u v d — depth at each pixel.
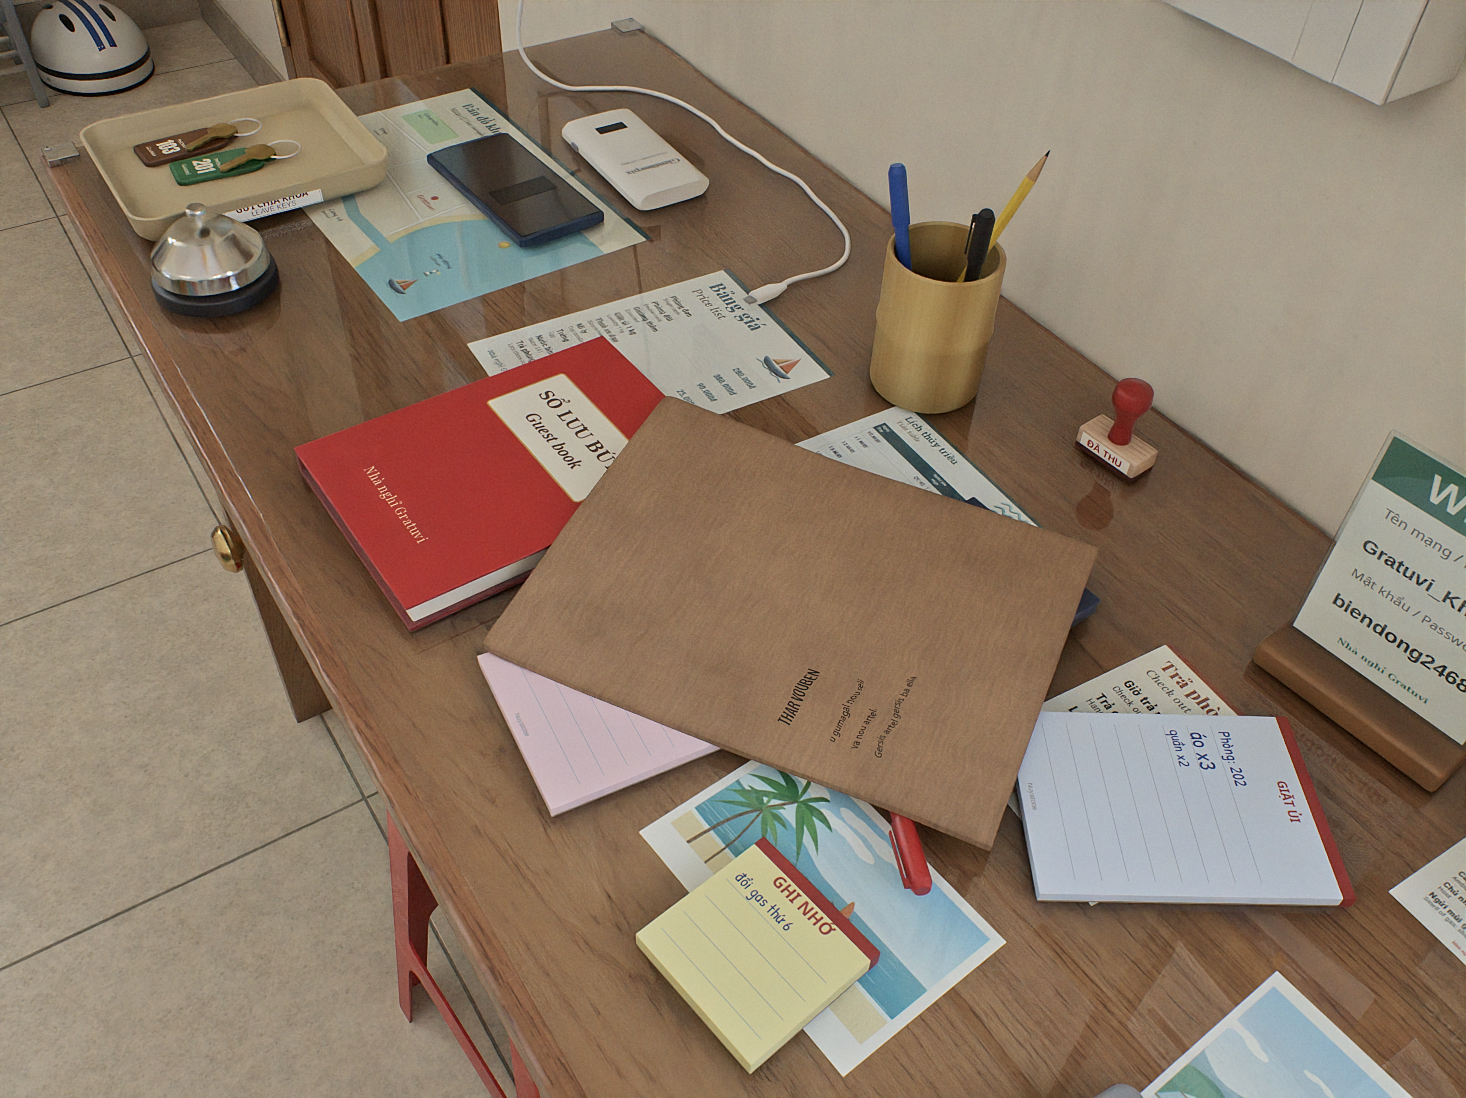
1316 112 0.691
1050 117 0.856
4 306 2.137
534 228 0.955
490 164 1.020
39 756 1.507
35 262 2.233
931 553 0.714
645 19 1.262
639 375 0.816
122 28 2.667
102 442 1.906
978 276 0.767
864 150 1.042
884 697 0.646
